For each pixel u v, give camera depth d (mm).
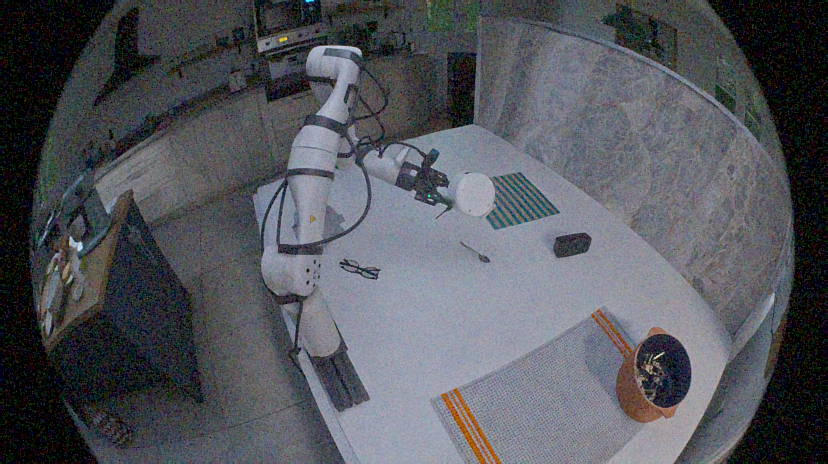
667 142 832
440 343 840
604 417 624
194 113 2048
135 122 2042
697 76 1893
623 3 2258
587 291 933
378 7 2616
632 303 879
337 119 567
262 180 2843
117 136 1954
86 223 838
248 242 2210
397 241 1130
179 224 2433
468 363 792
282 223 1226
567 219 1194
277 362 1524
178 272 1994
